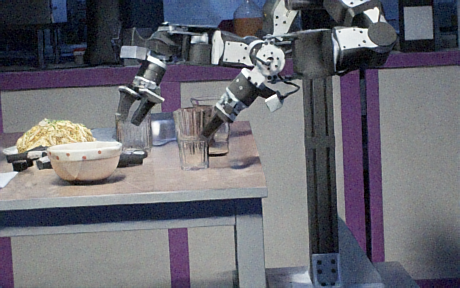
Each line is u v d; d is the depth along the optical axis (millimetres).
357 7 2273
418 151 4128
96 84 4099
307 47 2213
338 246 2548
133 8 7618
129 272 4191
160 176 2191
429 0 4116
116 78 4097
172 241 4164
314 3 2443
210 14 7218
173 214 2013
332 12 2320
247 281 2028
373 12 2273
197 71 4093
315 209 2547
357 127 4117
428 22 4129
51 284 4196
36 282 4196
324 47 2221
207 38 2615
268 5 2657
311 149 2523
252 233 2019
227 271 4189
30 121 4132
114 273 4191
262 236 2019
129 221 2013
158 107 4126
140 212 2012
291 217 4167
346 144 4124
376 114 4108
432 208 4150
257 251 2022
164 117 2893
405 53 4076
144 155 2417
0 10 4260
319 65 2220
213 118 2188
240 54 2622
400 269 2720
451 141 4124
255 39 2659
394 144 4126
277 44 2264
